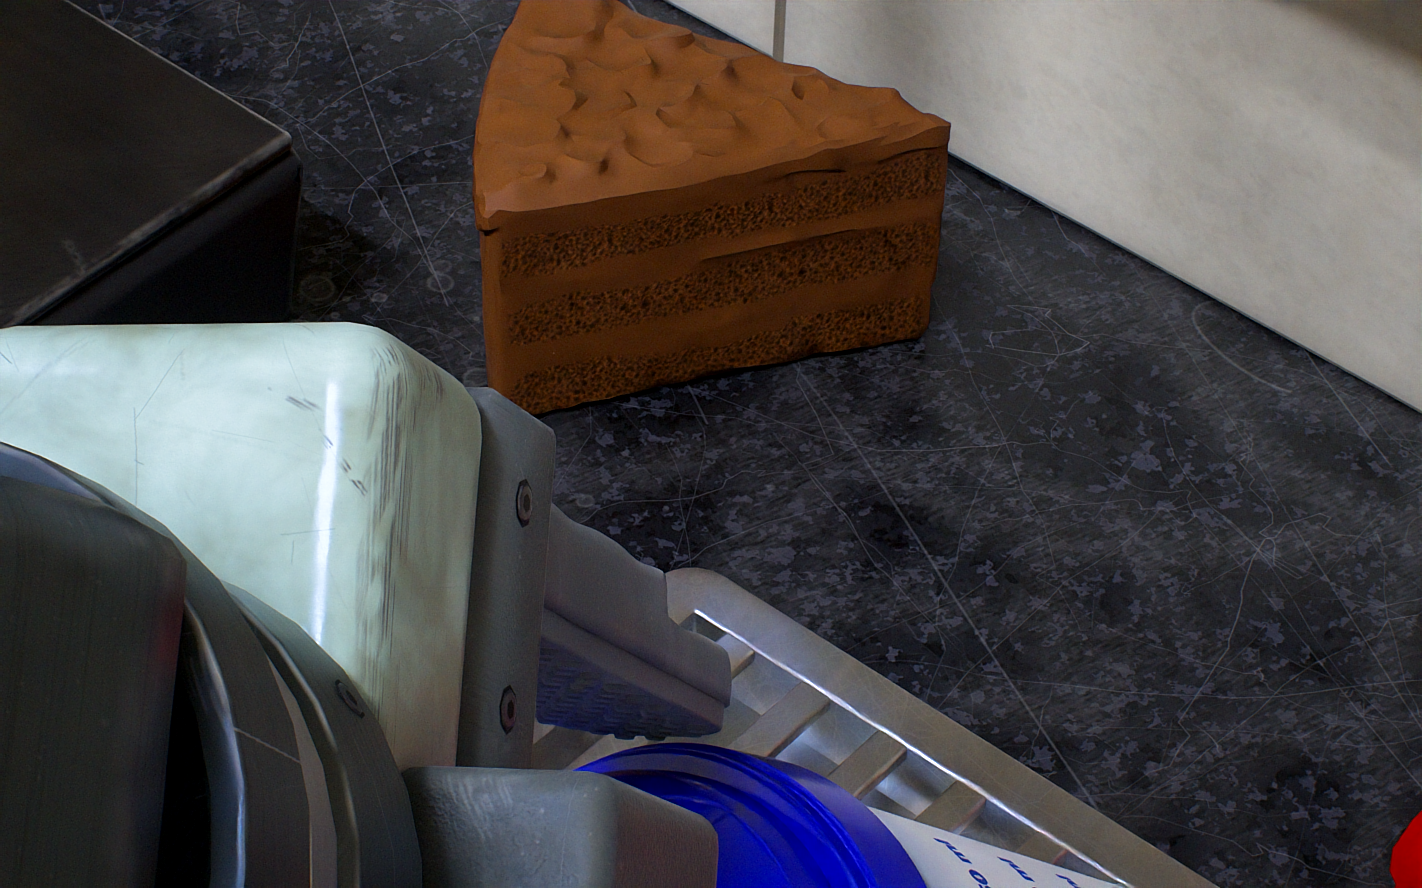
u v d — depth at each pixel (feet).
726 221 2.536
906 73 2.831
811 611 2.479
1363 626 2.480
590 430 2.606
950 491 2.569
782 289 2.602
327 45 2.937
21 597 0.816
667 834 1.071
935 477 2.580
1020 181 2.807
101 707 0.830
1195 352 2.686
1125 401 2.644
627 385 2.617
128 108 2.545
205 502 1.051
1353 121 2.531
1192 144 2.655
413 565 1.059
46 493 0.835
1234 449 2.609
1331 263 2.621
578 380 2.598
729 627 2.394
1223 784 2.370
